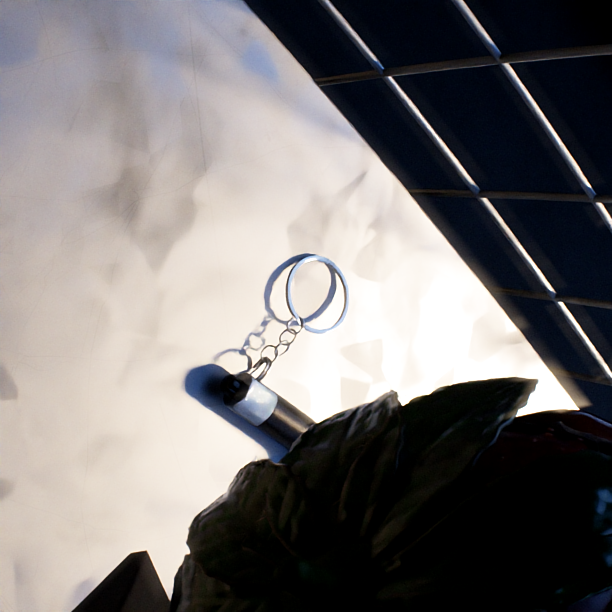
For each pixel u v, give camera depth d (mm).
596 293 1714
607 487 53
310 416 355
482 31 288
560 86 1606
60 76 287
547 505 53
